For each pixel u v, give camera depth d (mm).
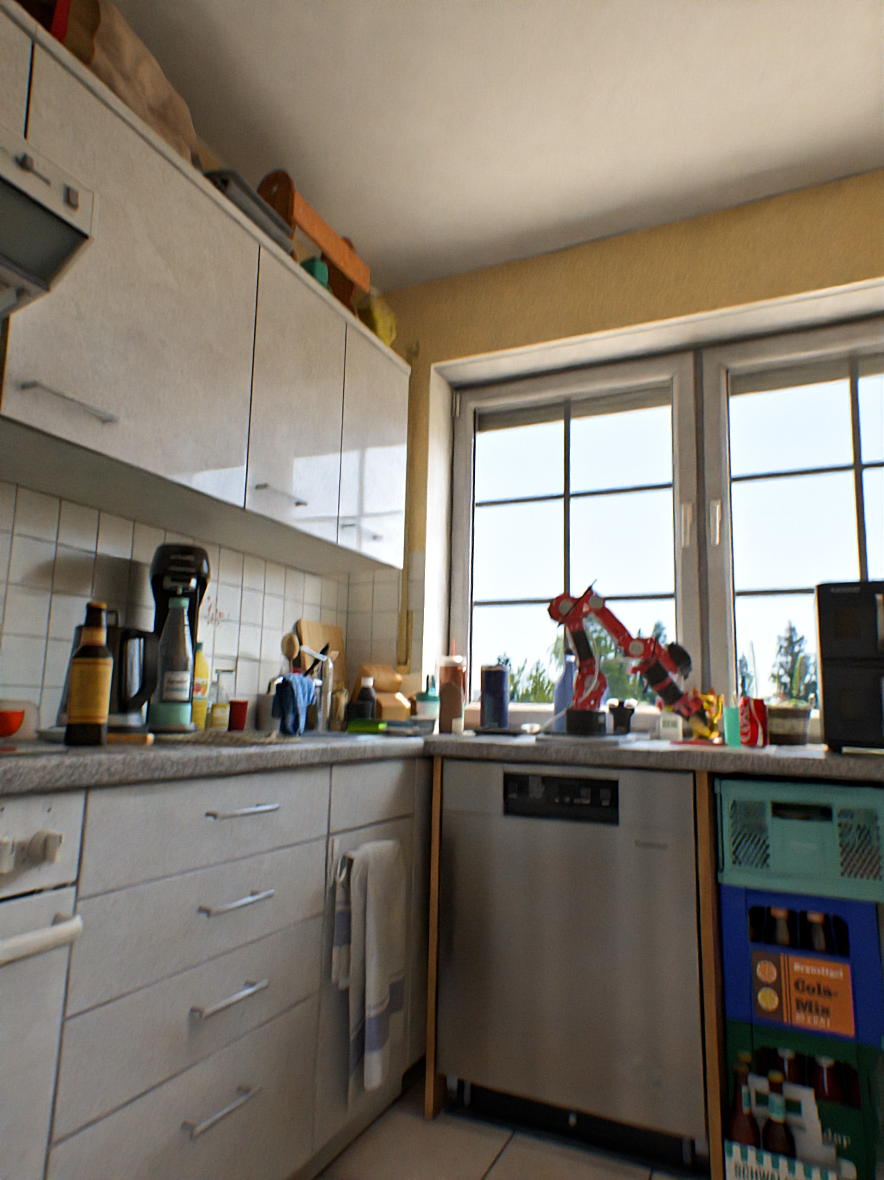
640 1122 1622
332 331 2155
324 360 2110
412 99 2025
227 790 1292
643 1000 1652
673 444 2586
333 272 2341
